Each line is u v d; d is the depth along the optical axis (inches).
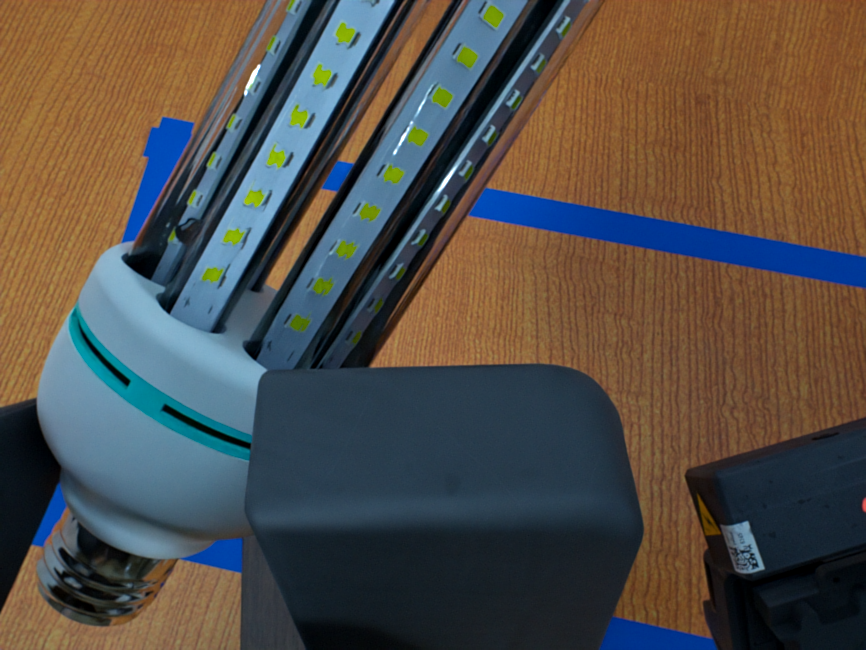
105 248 19.14
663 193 19.89
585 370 18.69
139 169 19.68
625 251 19.47
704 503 8.33
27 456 5.62
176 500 5.05
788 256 19.54
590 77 20.66
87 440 4.97
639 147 20.19
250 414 4.93
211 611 17.14
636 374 18.70
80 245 19.14
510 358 18.72
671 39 21.01
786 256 19.54
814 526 7.78
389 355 18.66
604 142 20.20
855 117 20.57
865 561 9.34
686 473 8.76
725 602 9.87
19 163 19.63
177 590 17.23
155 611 17.11
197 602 17.17
